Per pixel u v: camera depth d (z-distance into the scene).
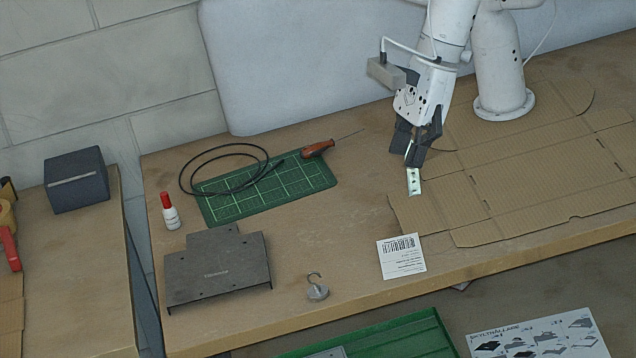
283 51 2.695
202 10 2.643
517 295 2.863
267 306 2.264
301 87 2.744
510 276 2.924
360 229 2.400
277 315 2.237
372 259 2.314
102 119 2.751
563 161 2.439
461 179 2.462
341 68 2.739
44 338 2.325
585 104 2.591
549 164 2.441
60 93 2.704
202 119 2.793
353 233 2.394
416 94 2.079
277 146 2.717
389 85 2.030
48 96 2.702
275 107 2.756
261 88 2.728
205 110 2.784
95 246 2.543
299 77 2.731
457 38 2.045
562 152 2.465
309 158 2.645
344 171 2.579
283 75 2.722
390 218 2.409
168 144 2.808
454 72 2.064
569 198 2.336
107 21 2.645
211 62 2.712
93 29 2.648
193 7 2.664
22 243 2.610
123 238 2.546
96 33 2.653
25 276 2.507
